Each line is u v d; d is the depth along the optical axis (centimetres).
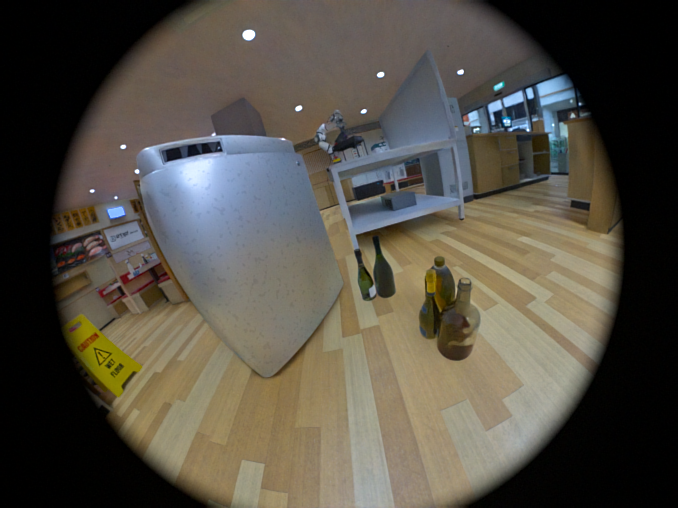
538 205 115.4
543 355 28.1
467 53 161.3
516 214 117.9
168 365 70.7
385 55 183.6
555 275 47.9
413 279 94.8
